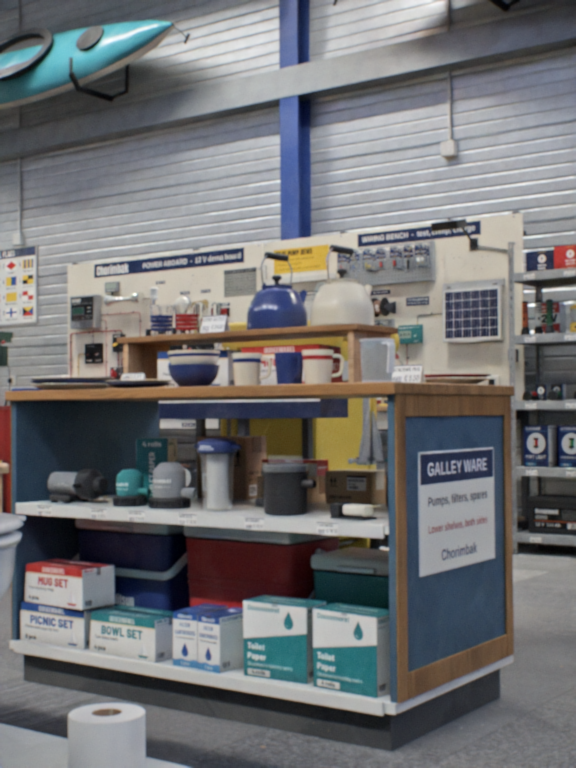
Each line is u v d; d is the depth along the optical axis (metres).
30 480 3.552
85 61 8.592
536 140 7.095
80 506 3.375
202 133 8.675
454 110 7.427
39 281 9.709
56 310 9.582
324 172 8.020
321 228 8.024
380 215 7.744
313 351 2.903
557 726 2.947
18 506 3.481
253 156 8.386
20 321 9.833
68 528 3.680
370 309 3.162
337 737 2.829
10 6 9.978
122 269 8.716
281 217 8.031
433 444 2.884
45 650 3.388
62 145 9.414
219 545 3.283
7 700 3.258
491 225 6.922
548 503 6.426
